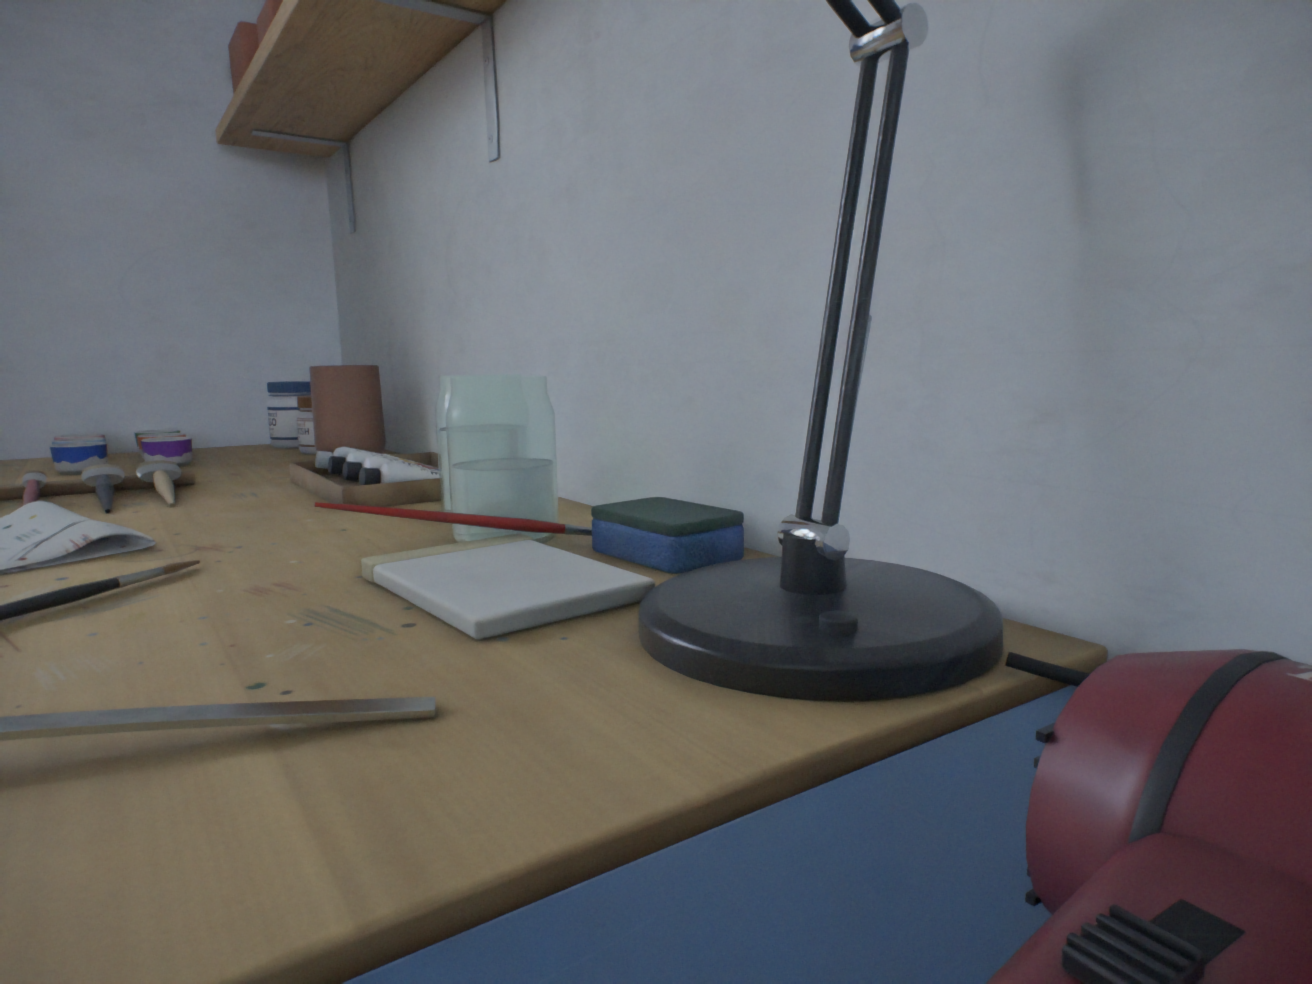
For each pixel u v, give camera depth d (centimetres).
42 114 124.5
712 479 62.6
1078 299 38.3
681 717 31.2
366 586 50.4
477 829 24.0
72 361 129.8
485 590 44.6
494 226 90.4
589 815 24.6
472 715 31.7
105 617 45.3
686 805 25.3
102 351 131.7
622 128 67.8
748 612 37.1
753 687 33.1
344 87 106.7
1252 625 33.9
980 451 43.3
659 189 64.4
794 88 51.5
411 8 82.7
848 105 48.2
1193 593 35.6
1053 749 16.8
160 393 136.6
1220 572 34.6
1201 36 33.3
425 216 107.6
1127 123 35.8
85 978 18.7
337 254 145.7
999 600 43.3
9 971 19.0
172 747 29.7
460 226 98.3
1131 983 10.2
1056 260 38.9
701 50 58.5
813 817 24.3
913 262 45.5
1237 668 15.7
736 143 56.5
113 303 131.7
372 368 115.1
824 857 22.4
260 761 28.5
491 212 90.6
